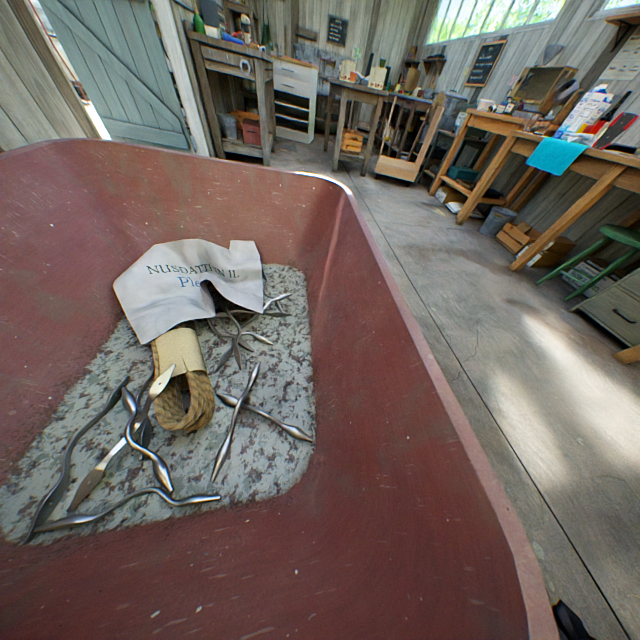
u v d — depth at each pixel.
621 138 1.654
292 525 0.225
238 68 1.913
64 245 0.362
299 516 0.236
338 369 0.327
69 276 0.357
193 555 0.199
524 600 0.112
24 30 0.698
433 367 0.198
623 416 0.975
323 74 4.409
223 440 0.316
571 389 1.030
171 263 0.474
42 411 0.294
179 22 1.664
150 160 0.460
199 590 0.166
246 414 0.343
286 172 0.510
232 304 0.493
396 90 3.900
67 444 0.289
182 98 1.863
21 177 0.334
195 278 0.501
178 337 0.361
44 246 0.338
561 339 1.271
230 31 2.859
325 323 0.409
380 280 0.290
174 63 1.719
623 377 1.140
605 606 0.569
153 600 0.162
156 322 0.370
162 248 0.474
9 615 0.158
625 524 0.699
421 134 3.247
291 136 3.866
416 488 0.177
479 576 0.128
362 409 0.258
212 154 2.274
